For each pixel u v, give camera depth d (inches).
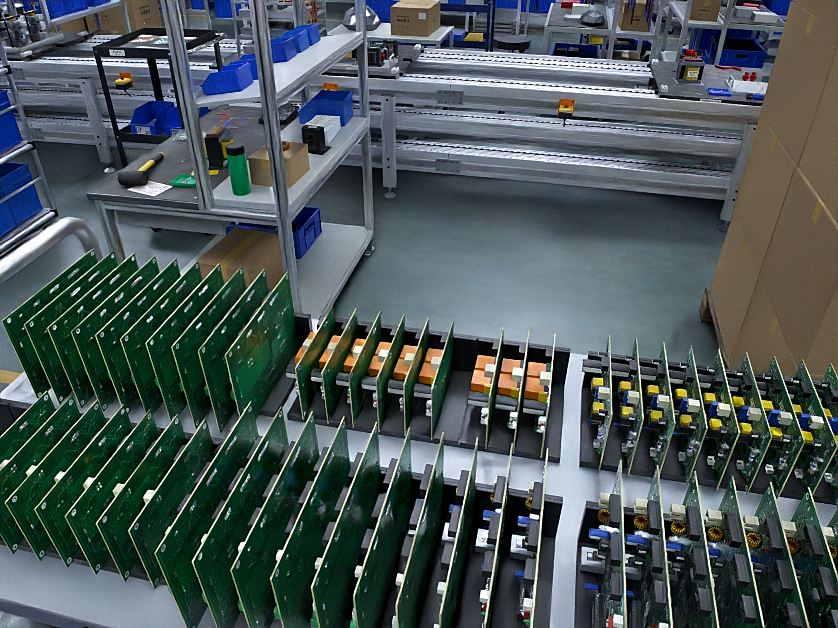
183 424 35.04
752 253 96.22
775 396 32.47
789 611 20.44
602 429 30.96
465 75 168.88
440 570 27.41
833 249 68.90
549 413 35.30
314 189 102.44
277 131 85.34
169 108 140.64
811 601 22.56
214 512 25.85
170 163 105.82
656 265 137.48
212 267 109.47
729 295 105.72
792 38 88.61
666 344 114.88
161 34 139.45
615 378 36.22
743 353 94.77
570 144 173.12
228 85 88.39
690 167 151.79
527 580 21.58
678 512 25.50
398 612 20.75
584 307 124.36
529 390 34.07
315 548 25.45
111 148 177.46
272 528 24.56
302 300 116.03
